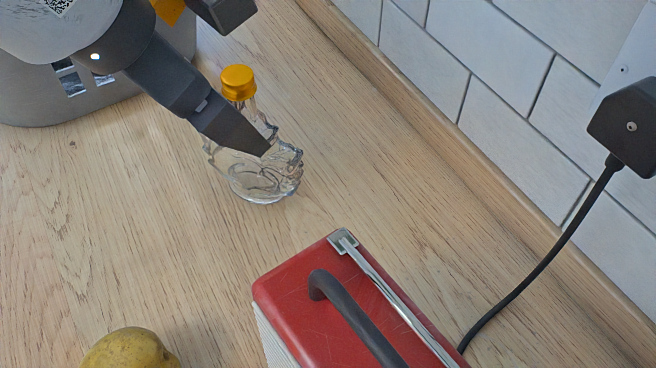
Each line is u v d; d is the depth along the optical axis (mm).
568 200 458
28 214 558
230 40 735
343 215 557
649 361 441
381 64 636
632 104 300
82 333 479
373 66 656
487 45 469
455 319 486
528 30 425
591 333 478
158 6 357
